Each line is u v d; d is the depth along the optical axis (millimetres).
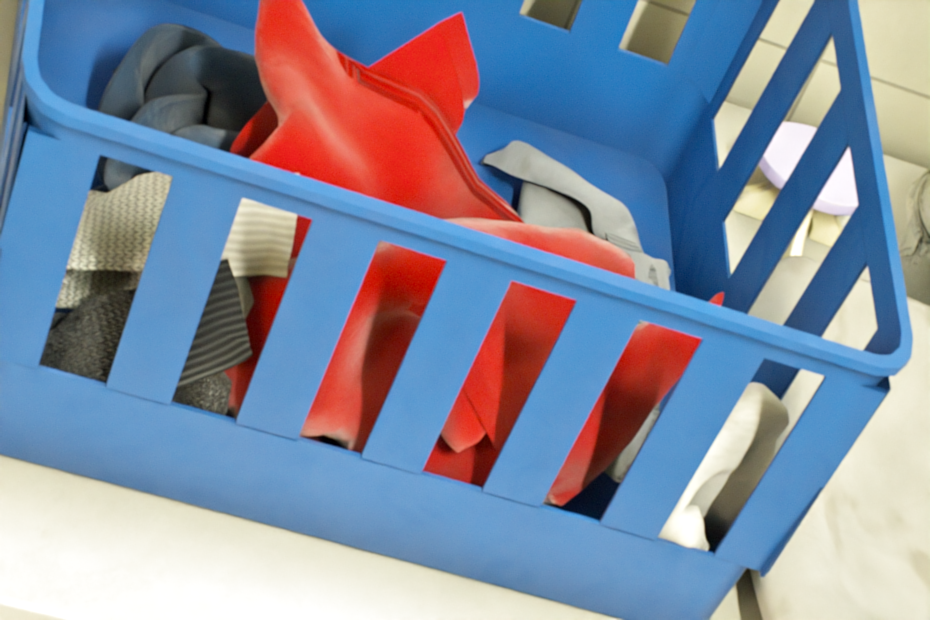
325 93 1392
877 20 1776
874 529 1588
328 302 1287
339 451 1372
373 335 1378
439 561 1441
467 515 1411
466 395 1376
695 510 1426
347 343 1358
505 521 1415
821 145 1489
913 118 1838
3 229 1248
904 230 1808
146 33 1507
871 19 1775
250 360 1347
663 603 1470
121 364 1320
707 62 1675
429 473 1389
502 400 1383
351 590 1418
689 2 1760
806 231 1722
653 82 1691
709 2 1650
